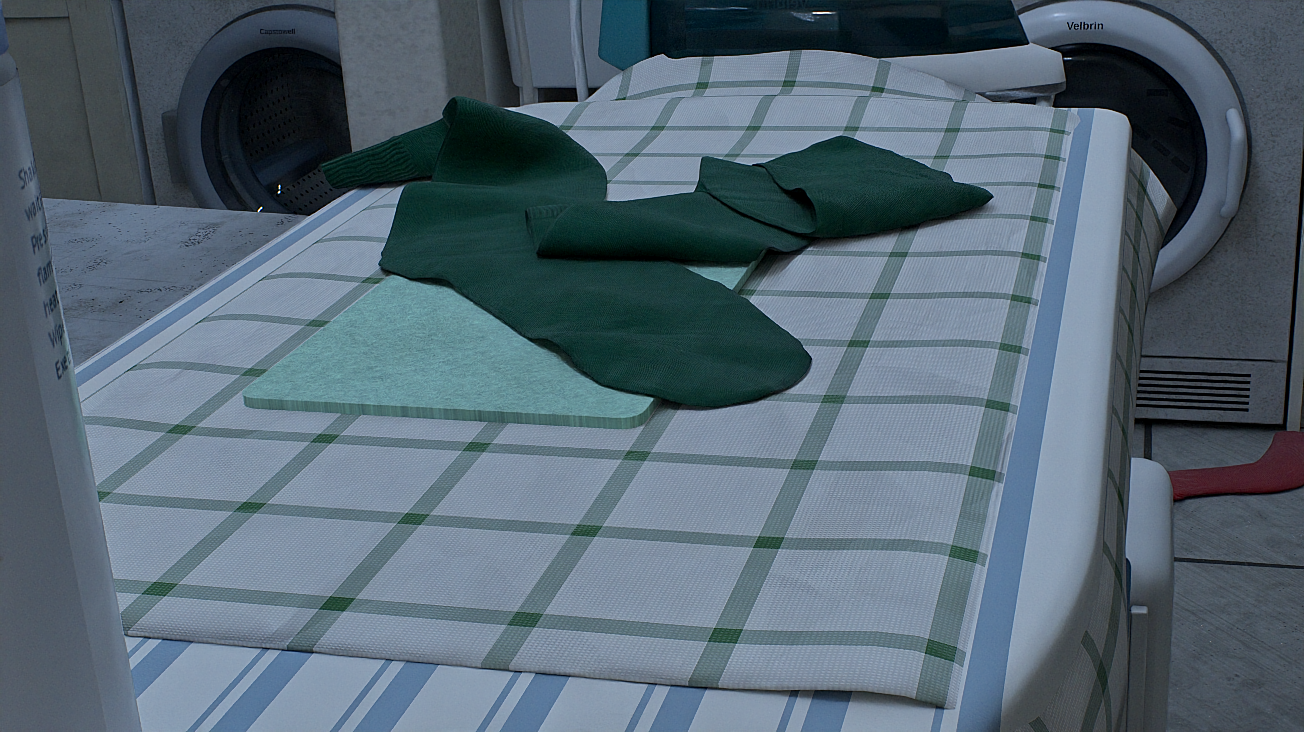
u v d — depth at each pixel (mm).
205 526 488
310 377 583
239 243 977
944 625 411
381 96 1098
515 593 440
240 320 650
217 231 1003
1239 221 2519
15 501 261
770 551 454
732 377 559
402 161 819
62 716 275
